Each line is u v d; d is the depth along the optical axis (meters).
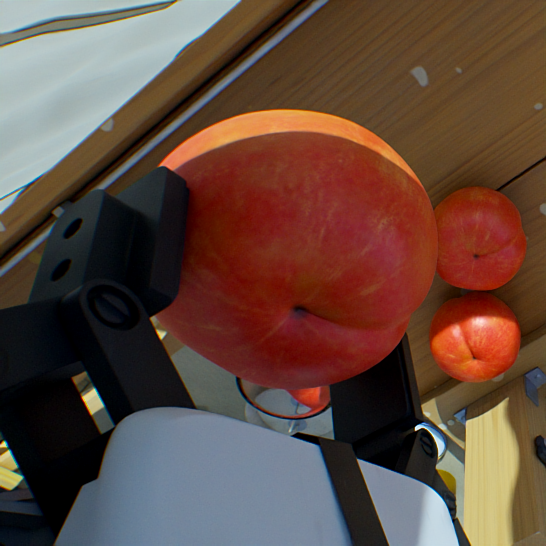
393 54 0.408
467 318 0.470
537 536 0.415
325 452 0.122
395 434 0.179
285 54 0.401
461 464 0.654
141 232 0.118
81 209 0.119
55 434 0.102
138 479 0.083
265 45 0.384
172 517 0.083
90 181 0.444
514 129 0.446
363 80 0.416
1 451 0.367
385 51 0.406
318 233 0.136
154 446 0.088
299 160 0.137
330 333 0.152
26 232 0.441
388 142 0.442
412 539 0.133
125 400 0.094
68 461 0.097
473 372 0.484
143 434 0.088
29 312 0.092
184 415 0.095
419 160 0.452
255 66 0.404
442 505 0.159
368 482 0.131
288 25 0.379
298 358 0.151
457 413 0.581
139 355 0.100
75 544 0.077
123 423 0.089
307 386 0.164
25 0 0.362
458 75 0.420
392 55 0.408
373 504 0.125
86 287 0.097
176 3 0.677
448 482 0.648
